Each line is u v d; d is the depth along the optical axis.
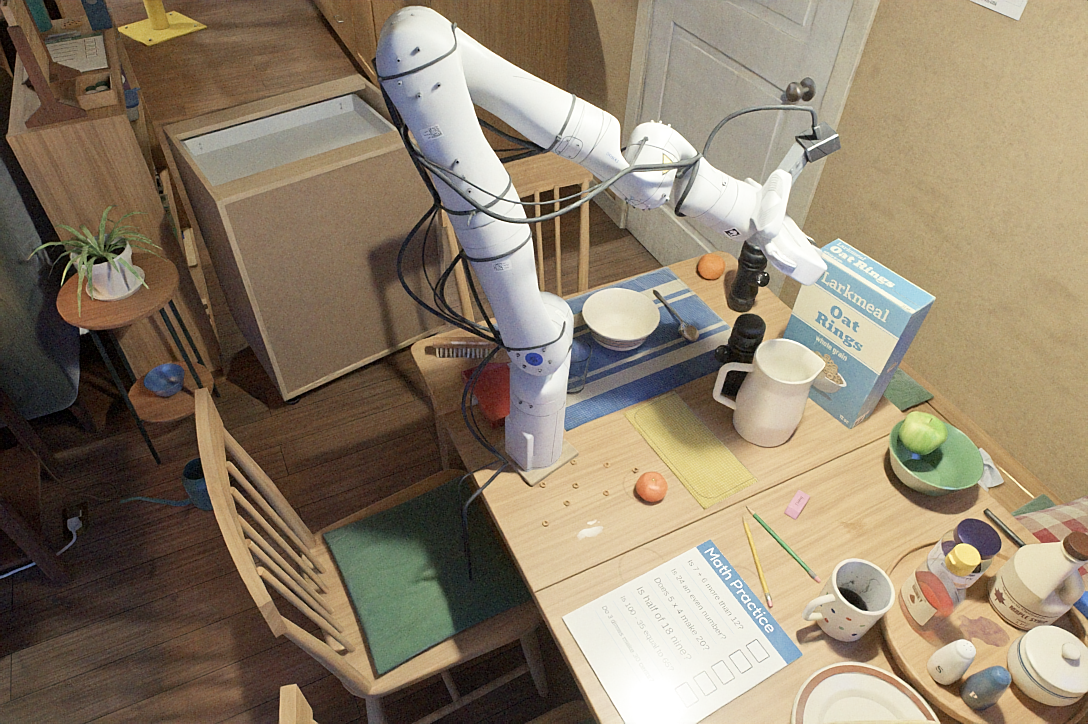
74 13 3.696
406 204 2.029
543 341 0.987
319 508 2.041
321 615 1.252
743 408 1.251
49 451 2.046
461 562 1.397
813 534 1.155
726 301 1.561
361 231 1.992
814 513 1.183
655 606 1.060
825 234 1.992
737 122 2.194
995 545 0.990
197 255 2.728
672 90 2.444
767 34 1.962
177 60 4.180
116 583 1.863
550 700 1.682
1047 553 0.955
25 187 1.924
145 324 2.181
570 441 1.281
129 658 1.726
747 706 0.964
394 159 1.913
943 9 1.481
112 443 2.187
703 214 0.926
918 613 0.991
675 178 0.943
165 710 1.643
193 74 4.046
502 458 1.209
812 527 1.164
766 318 1.524
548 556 1.119
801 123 1.950
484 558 1.408
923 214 1.682
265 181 1.738
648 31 2.451
